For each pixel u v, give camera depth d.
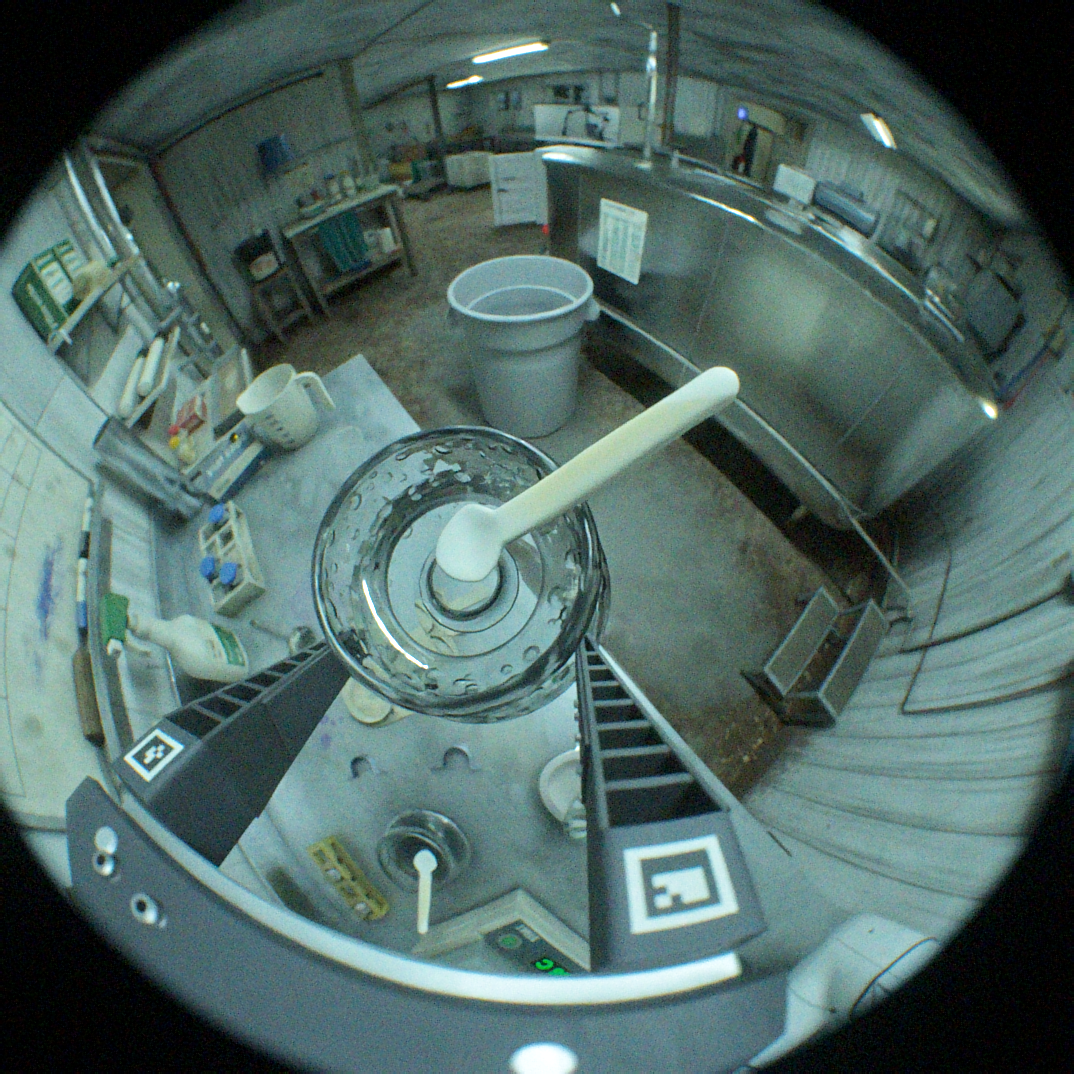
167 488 0.482
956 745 0.261
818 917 0.183
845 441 0.808
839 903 0.211
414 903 0.286
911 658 0.639
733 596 1.325
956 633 0.470
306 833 0.327
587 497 0.097
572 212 1.090
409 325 2.221
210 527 0.517
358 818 0.347
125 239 0.372
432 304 2.327
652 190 0.767
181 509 0.533
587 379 1.869
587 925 0.266
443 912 0.281
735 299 0.856
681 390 0.079
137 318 0.573
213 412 0.697
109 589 0.293
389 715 0.412
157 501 0.498
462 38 0.937
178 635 0.324
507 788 0.370
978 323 0.627
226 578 0.434
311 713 0.085
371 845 0.328
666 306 1.102
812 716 0.874
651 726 0.062
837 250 0.572
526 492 0.111
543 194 2.691
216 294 1.550
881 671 0.753
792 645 1.040
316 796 0.357
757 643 1.231
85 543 0.241
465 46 1.161
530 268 1.327
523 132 4.489
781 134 2.698
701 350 1.109
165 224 0.836
